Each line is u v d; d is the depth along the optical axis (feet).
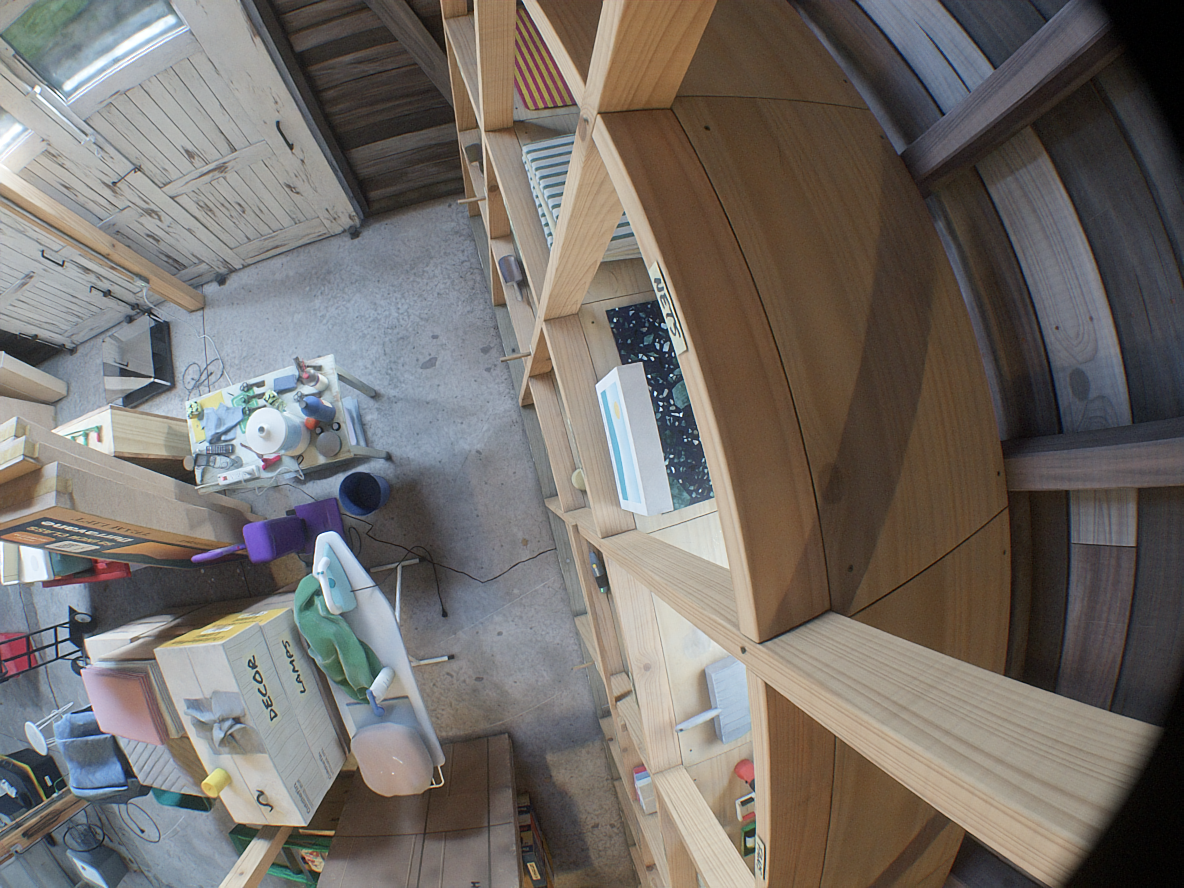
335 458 6.077
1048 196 0.781
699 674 3.270
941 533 1.145
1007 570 1.119
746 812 3.033
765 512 1.159
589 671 7.967
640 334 3.561
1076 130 0.500
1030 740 0.272
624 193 1.332
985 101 0.765
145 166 4.985
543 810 7.689
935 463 1.173
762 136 1.301
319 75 5.199
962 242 1.356
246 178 6.332
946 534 1.144
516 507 8.439
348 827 5.565
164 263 7.578
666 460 3.453
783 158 1.292
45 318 7.058
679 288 1.228
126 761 5.154
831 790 1.041
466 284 8.902
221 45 3.643
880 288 1.240
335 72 5.249
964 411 1.194
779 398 1.195
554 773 7.810
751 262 1.241
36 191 3.777
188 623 6.336
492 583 8.283
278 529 6.733
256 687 4.034
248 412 6.135
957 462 1.173
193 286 8.815
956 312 1.238
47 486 3.202
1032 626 1.095
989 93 0.727
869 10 1.189
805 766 1.059
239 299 8.892
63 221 4.457
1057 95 0.482
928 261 1.259
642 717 3.230
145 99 3.849
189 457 5.691
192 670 3.737
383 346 8.765
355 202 8.401
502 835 5.163
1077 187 0.616
